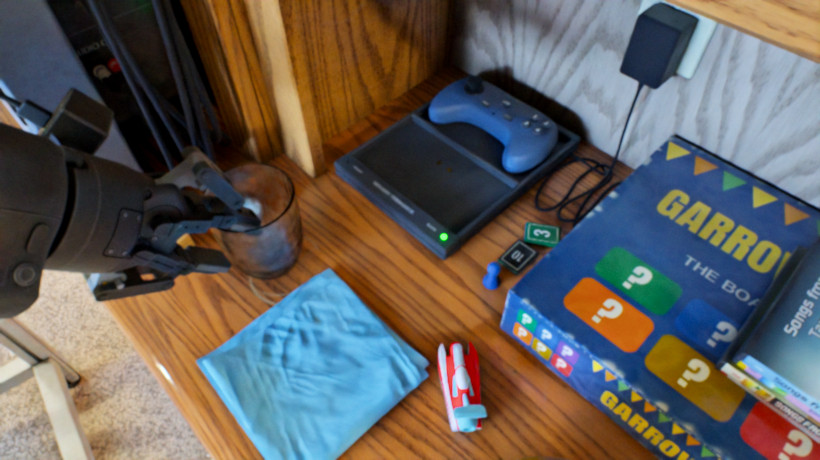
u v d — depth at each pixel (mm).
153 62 549
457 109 638
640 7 504
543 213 581
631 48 494
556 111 658
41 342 1114
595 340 411
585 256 459
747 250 462
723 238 470
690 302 431
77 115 363
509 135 607
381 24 608
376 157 622
